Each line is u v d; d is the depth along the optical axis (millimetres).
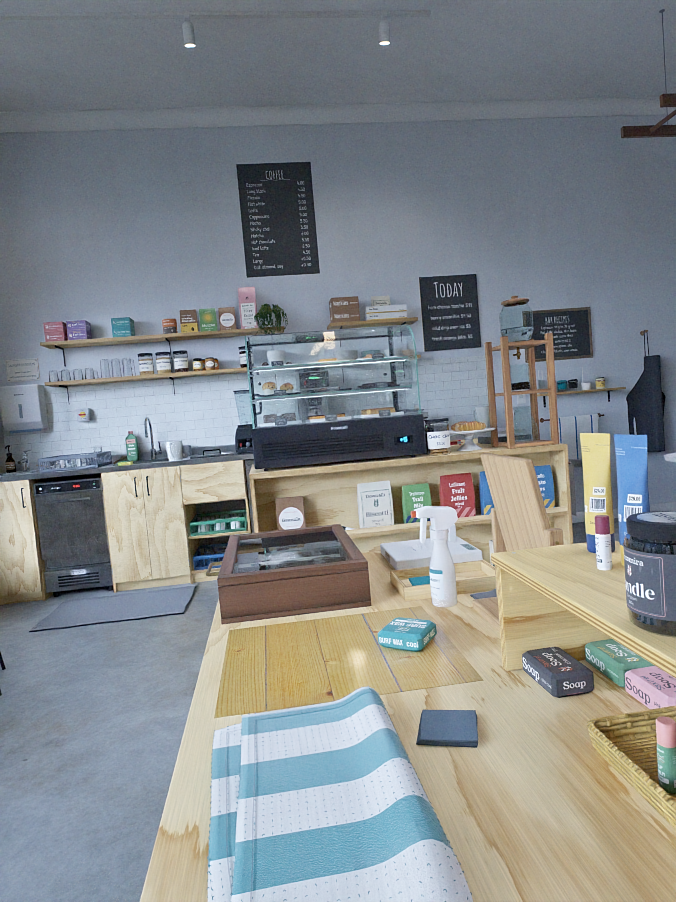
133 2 3414
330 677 883
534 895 467
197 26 3666
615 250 5167
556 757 642
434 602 1157
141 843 1629
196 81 4249
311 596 1178
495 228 5028
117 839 1654
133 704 2464
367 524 2764
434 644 973
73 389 4677
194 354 4783
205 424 4814
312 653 979
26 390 4513
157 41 3775
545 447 2790
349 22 3749
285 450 2684
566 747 659
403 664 907
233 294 4796
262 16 3593
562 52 4275
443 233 4977
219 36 3778
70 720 2372
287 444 2684
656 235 5205
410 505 2780
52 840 1672
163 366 4589
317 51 4019
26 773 2020
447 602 1144
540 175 5052
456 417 5063
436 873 452
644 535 528
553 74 4557
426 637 961
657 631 525
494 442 2994
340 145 4838
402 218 4929
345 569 1183
